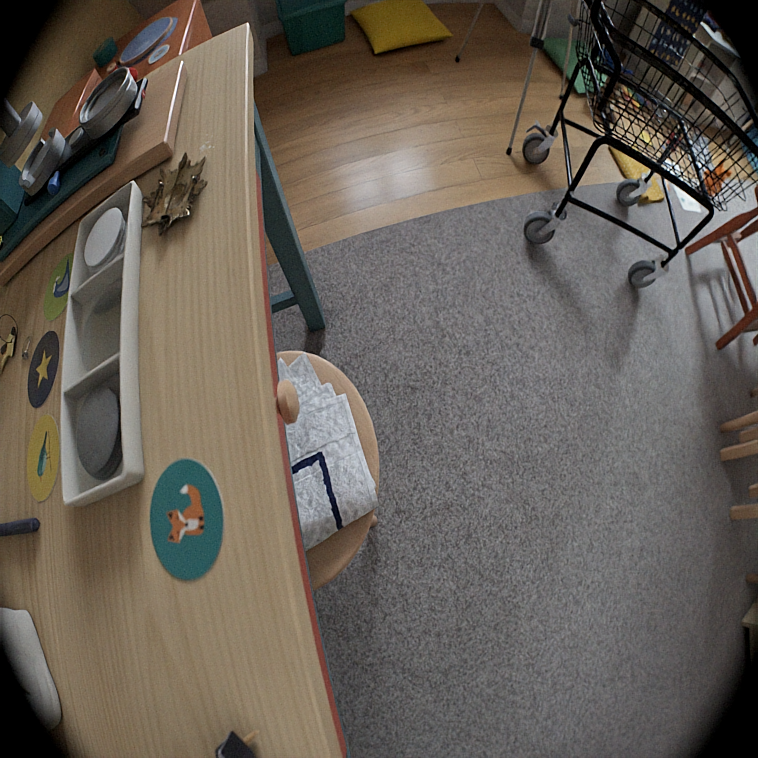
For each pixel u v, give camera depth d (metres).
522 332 1.006
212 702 0.154
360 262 1.078
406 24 1.347
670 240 1.115
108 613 0.165
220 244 0.236
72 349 0.204
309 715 0.155
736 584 0.727
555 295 1.039
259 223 0.372
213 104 0.286
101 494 0.176
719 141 1.385
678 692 0.660
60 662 0.149
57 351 0.217
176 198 0.251
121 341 0.194
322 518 0.419
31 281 0.244
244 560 0.179
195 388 0.206
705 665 0.666
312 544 0.423
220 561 0.178
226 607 0.171
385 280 1.059
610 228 1.118
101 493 0.174
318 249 1.096
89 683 0.148
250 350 0.212
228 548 0.180
